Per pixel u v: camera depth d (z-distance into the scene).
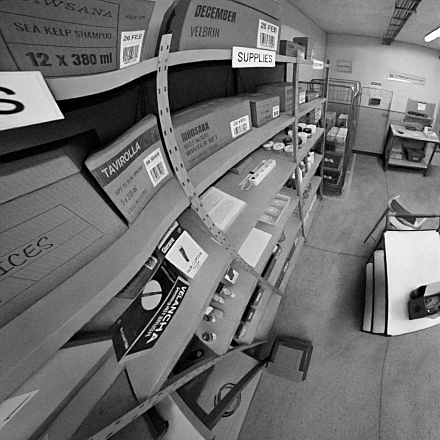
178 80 0.479
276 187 0.847
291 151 1.165
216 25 0.303
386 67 2.953
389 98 3.186
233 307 0.249
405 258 0.779
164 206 0.173
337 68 3.096
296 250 1.367
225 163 0.429
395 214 1.004
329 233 1.742
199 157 0.386
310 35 2.122
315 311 0.779
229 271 0.446
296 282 1.071
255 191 0.780
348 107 3.390
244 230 0.536
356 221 1.967
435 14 1.164
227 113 0.507
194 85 0.613
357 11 1.555
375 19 1.755
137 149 0.115
